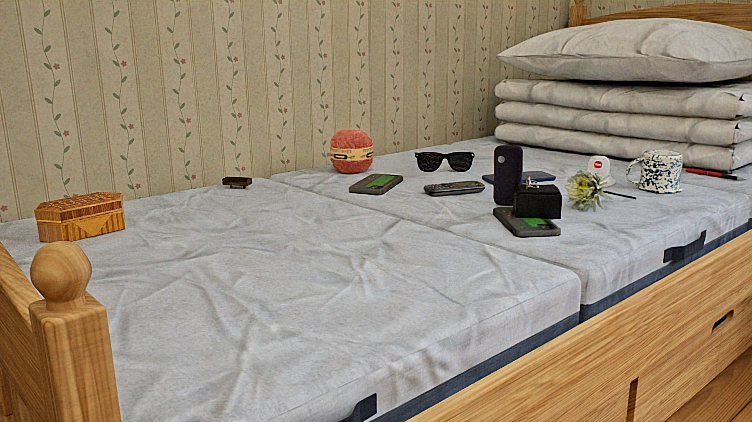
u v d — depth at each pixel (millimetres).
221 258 986
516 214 1140
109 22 1309
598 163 1428
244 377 645
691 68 1449
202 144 1500
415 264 952
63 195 1316
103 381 449
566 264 963
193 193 1382
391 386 682
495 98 2194
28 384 551
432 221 1171
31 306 443
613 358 950
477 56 2089
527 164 1646
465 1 2000
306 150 1704
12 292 545
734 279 1248
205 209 1255
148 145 1414
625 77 1634
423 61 1929
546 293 867
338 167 1550
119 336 734
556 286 885
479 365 783
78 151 1318
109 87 1334
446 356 736
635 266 1025
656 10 2093
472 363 774
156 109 1410
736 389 1431
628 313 954
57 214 1044
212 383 636
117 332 744
